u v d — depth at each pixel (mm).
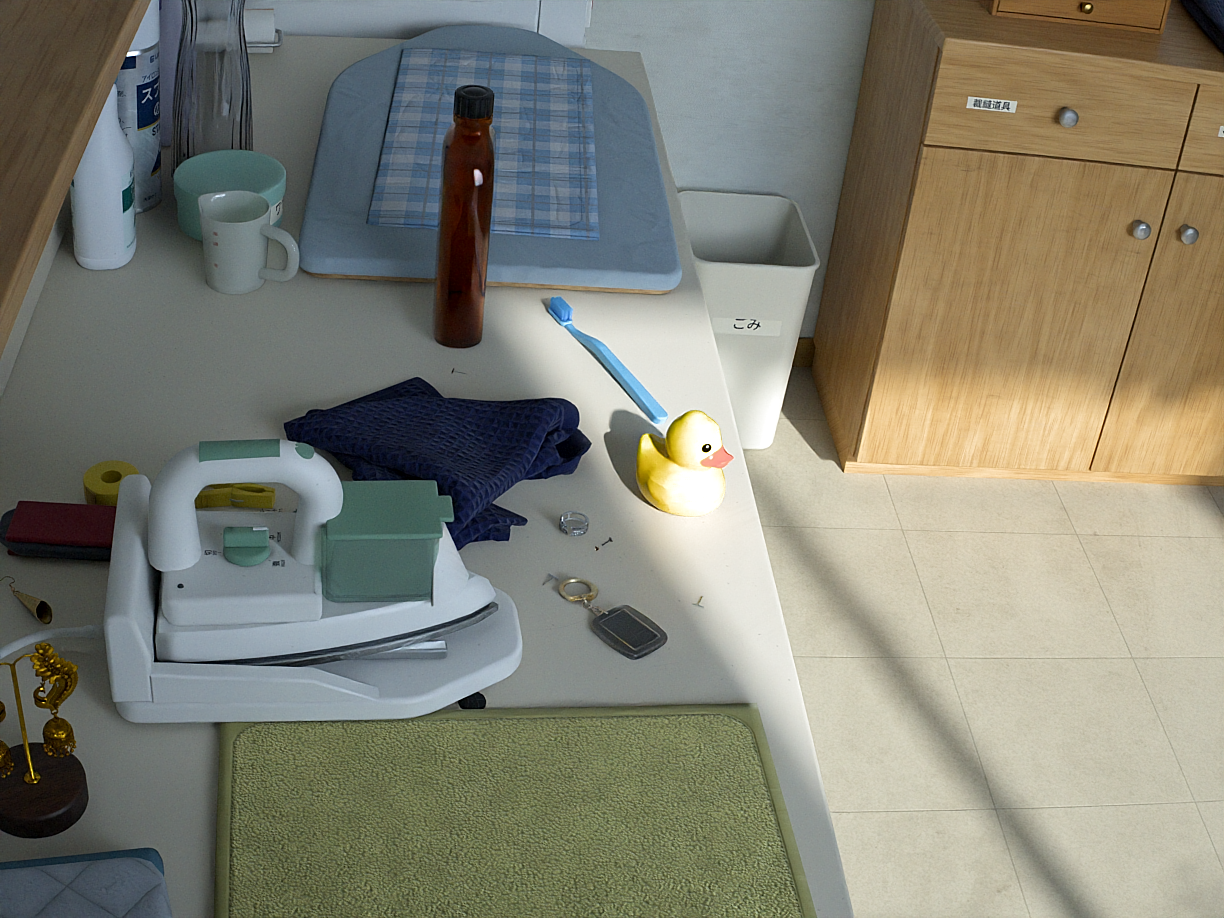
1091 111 2406
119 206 1431
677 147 2811
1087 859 2170
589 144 1693
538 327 1458
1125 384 2702
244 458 996
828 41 2719
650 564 1214
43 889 880
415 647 1073
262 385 1344
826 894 981
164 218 1551
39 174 648
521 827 995
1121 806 2256
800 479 2802
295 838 967
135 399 1310
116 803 975
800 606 2538
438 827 987
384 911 931
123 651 987
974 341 2628
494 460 1260
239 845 956
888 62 2597
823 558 2638
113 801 975
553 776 1032
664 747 1062
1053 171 2461
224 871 938
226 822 968
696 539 1243
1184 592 2663
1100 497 2855
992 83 2368
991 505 2801
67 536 1141
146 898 886
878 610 2549
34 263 616
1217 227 2540
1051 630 2552
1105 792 2276
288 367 1369
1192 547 2766
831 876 993
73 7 795
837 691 2394
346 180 1589
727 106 2774
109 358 1353
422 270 1480
